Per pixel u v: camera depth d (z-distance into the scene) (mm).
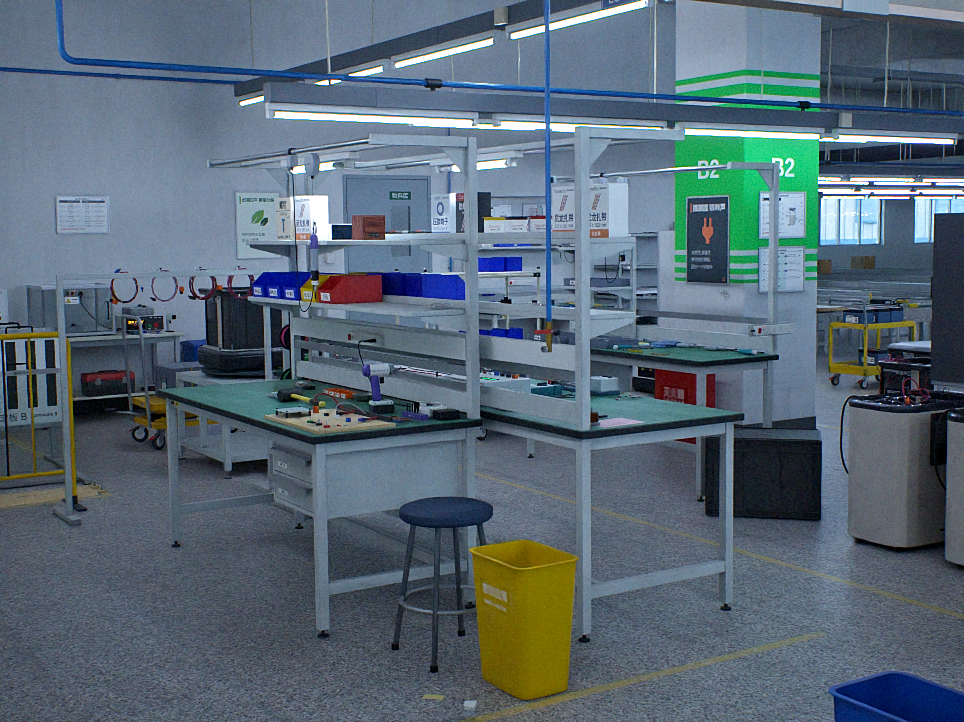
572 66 13457
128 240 11087
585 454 4645
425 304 5386
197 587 5520
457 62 12709
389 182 12402
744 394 8784
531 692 4135
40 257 10706
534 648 4118
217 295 8155
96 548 6239
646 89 14008
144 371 8989
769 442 6653
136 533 6541
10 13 10441
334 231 5652
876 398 6234
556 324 13169
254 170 11654
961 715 2931
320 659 4564
